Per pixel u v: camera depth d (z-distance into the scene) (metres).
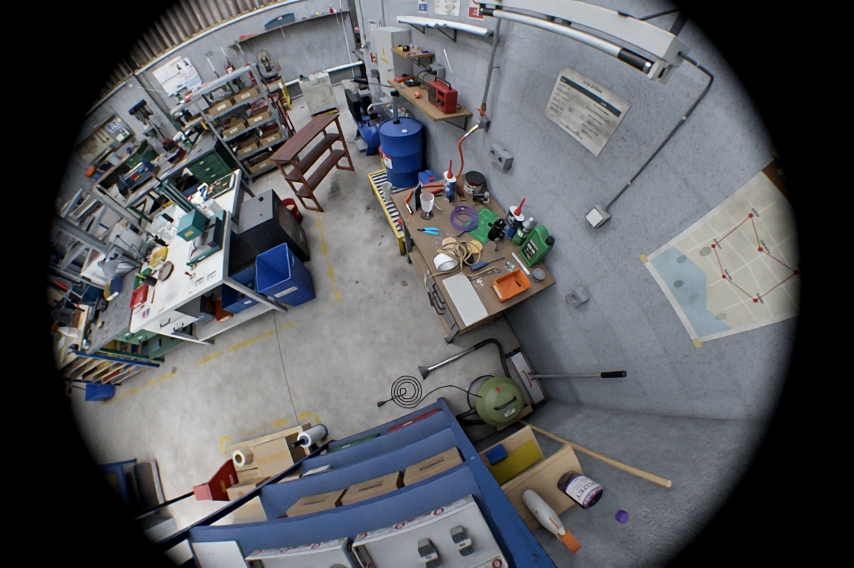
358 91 2.192
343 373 1.647
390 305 1.890
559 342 1.193
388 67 1.414
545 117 0.688
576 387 1.140
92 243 0.762
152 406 1.364
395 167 1.864
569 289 0.978
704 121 0.245
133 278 1.095
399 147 1.656
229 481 1.034
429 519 0.334
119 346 1.158
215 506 1.051
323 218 2.325
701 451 0.312
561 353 1.204
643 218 0.515
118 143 2.323
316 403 1.539
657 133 0.366
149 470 1.010
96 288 0.909
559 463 0.541
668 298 0.504
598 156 0.574
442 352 1.718
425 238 1.160
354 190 2.503
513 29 0.553
